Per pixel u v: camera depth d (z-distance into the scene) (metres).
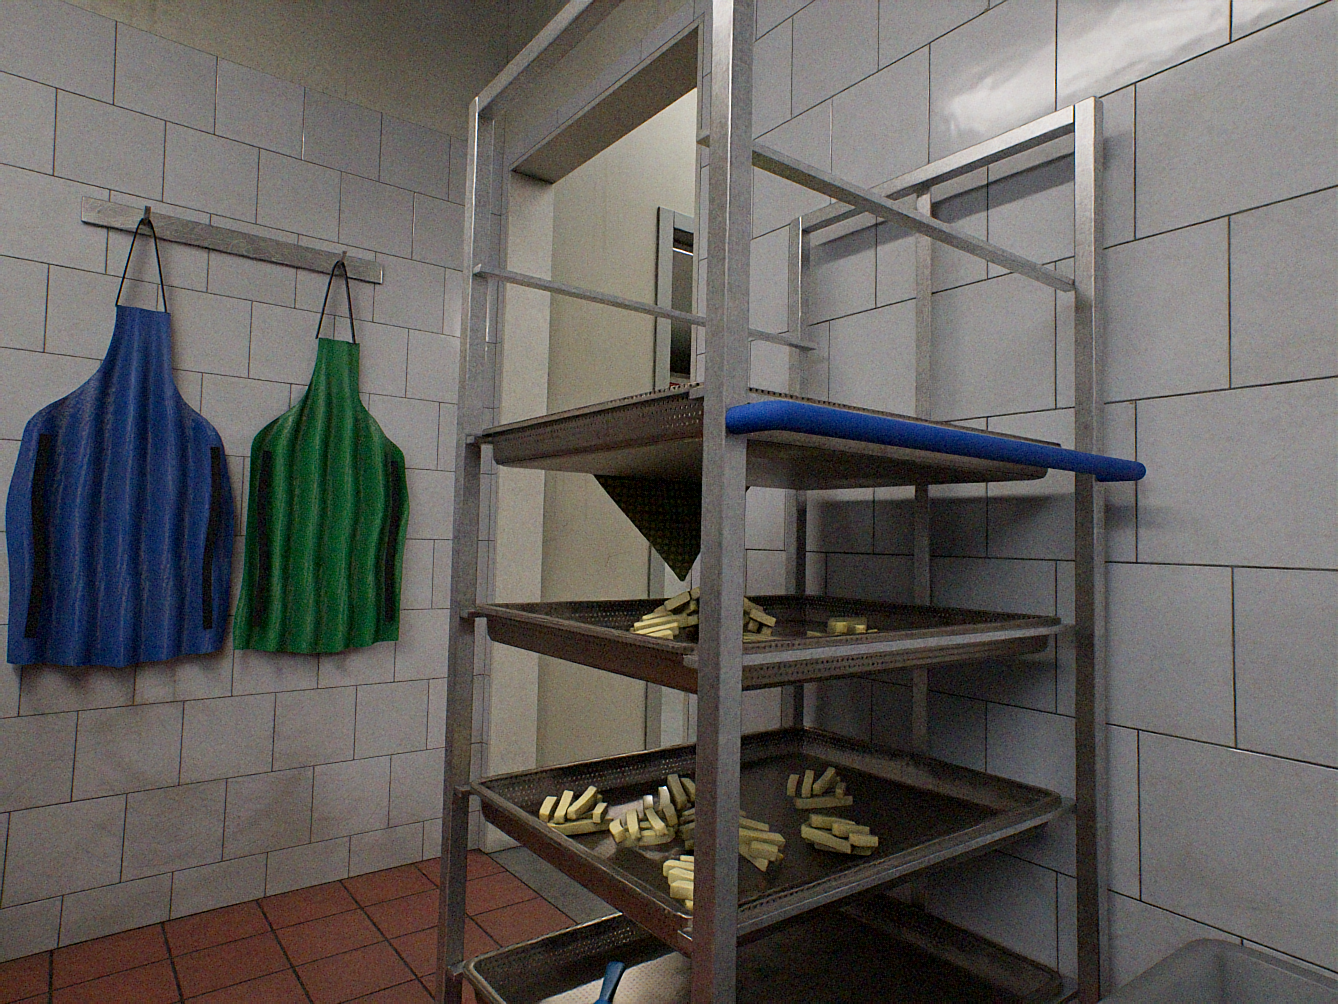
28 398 1.830
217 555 2.015
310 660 2.172
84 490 1.836
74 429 1.841
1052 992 0.958
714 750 0.612
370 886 2.166
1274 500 0.896
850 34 1.423
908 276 1.299
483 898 2.109
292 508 2.126
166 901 1.964
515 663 2.471
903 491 1.287
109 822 1.900
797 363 1.394
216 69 2.077
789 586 1.383
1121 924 1.000
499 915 2.017
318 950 1.834
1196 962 0.809
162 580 1.924
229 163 2.086
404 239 2.357
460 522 1.016
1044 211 1.123
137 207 1.964
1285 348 0.895
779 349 1.526
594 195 2.760
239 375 2.086
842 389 1.398
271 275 2.138
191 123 2.038
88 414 1.845
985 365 1.183
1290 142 0.904
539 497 2.536
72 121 1.895
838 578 1.384
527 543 2.507
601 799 0.986
